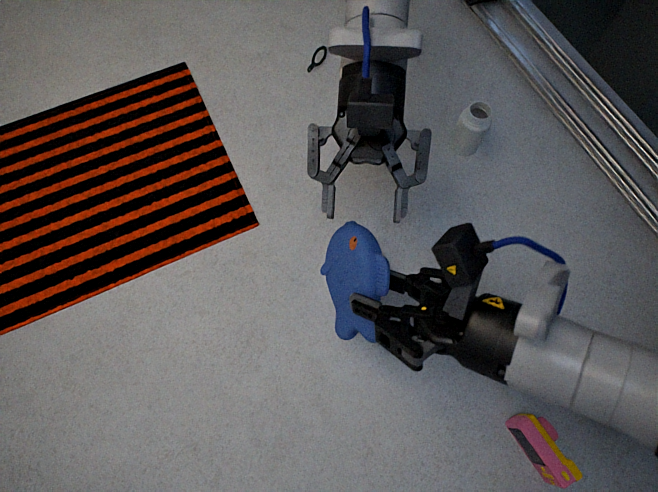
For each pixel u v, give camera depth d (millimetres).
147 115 712
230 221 637
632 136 668
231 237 631
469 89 731
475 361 371
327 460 520
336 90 733
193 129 700
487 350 360
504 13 798
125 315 589
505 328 356
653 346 567
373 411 540
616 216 639
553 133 696
